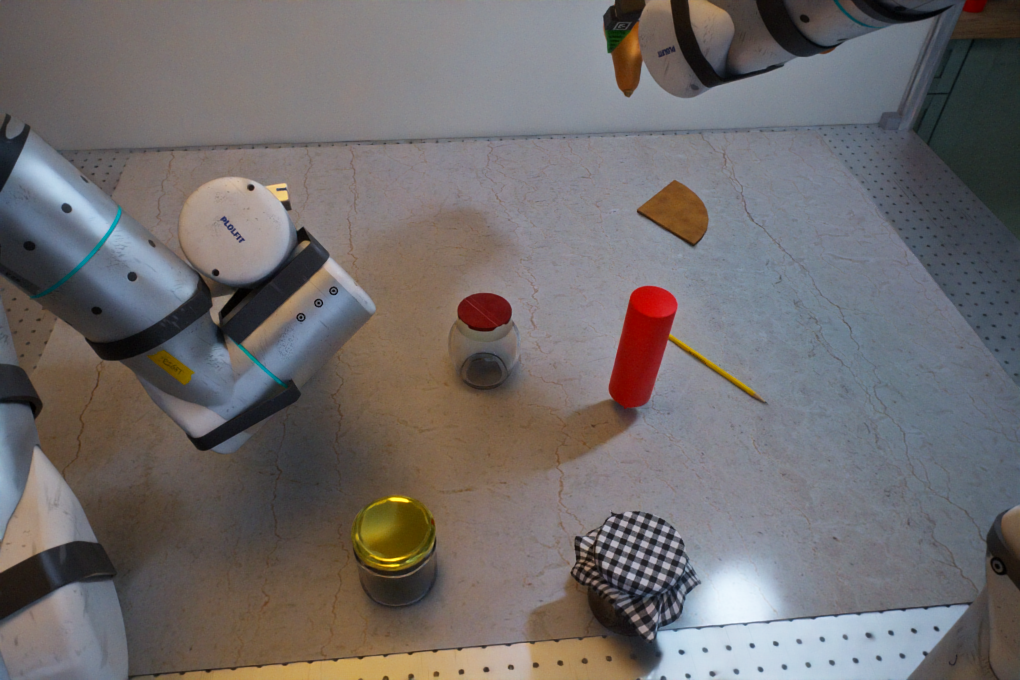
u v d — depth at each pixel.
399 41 1.424
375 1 1.372
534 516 0.928
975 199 1.440
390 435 1.012
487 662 0.804
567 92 1.523
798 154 1.538
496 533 0.910
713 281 1.251
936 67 1.533
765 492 0.959
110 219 0.645
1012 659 0.499
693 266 1.278
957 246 1.335
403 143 1.547
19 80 1.405
